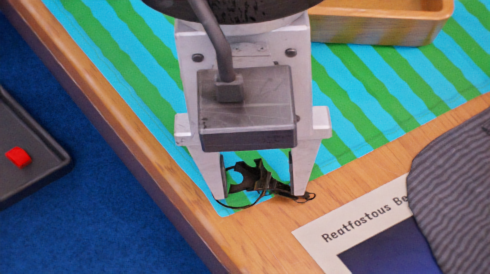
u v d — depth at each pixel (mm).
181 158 629
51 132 732
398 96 661
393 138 647
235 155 633
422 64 674
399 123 653
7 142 721
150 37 666
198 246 675
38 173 712
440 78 670
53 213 705
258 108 439
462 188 630
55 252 692
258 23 472
